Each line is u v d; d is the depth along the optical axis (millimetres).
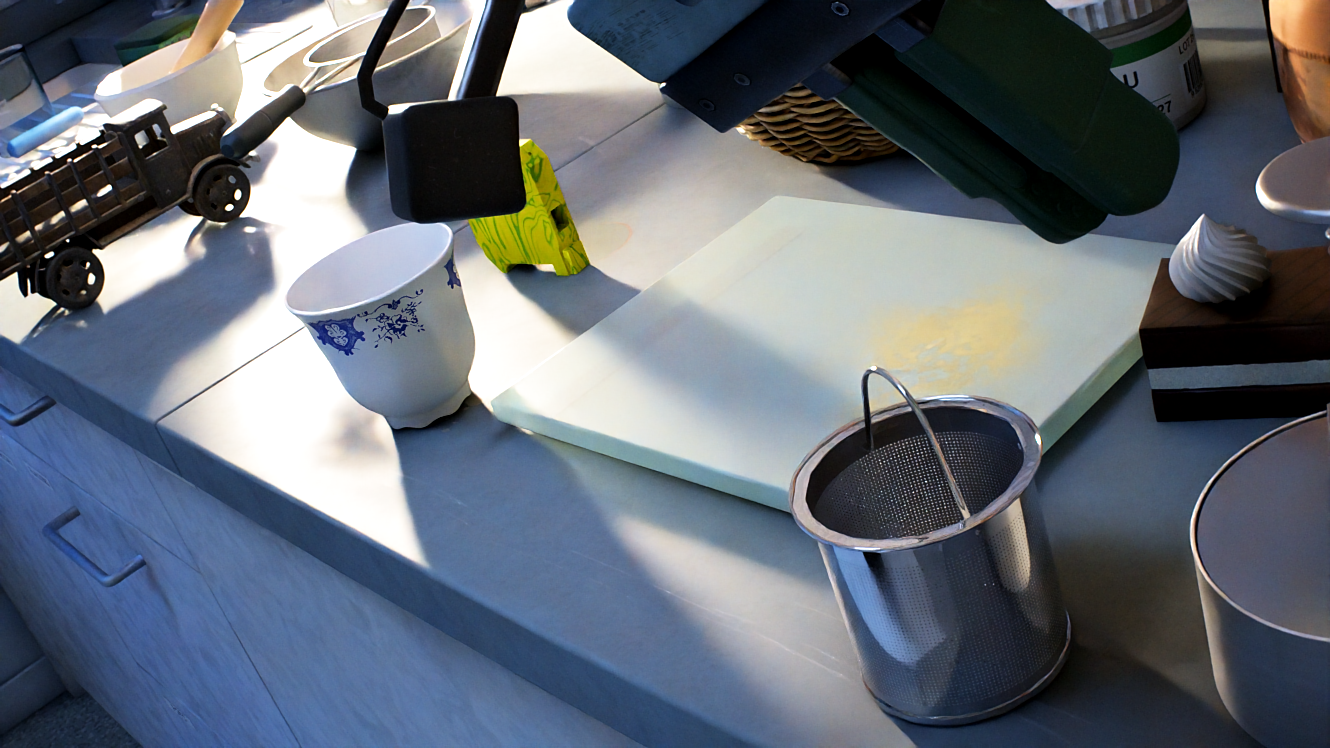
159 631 1422
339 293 794
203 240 1144
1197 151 768
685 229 881
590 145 1049
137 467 1111
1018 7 357
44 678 2404
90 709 2363
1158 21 765
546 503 679
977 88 353
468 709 818
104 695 2061
